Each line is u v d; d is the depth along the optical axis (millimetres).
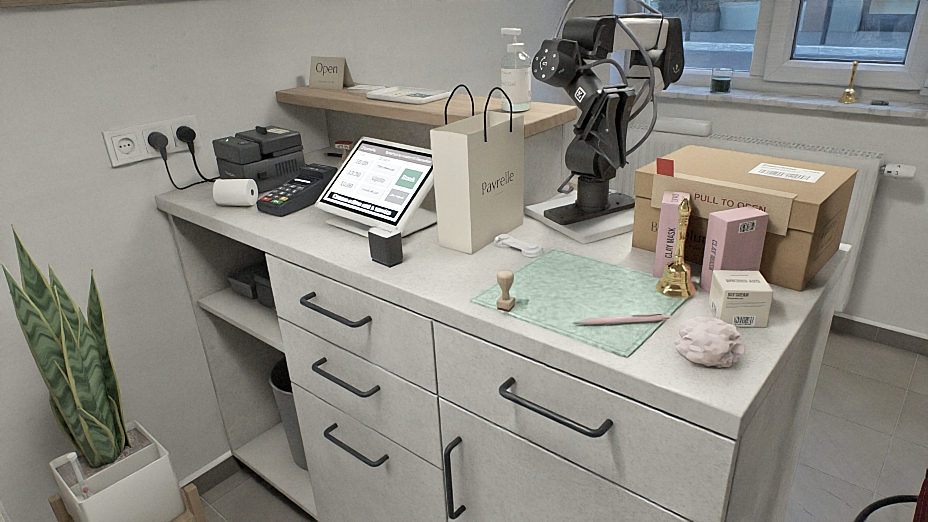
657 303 928
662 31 1192
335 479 1444
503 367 927
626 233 1186
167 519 1379
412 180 1192
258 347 1863
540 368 877
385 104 1468
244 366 1841
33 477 1485
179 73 1516
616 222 1195
